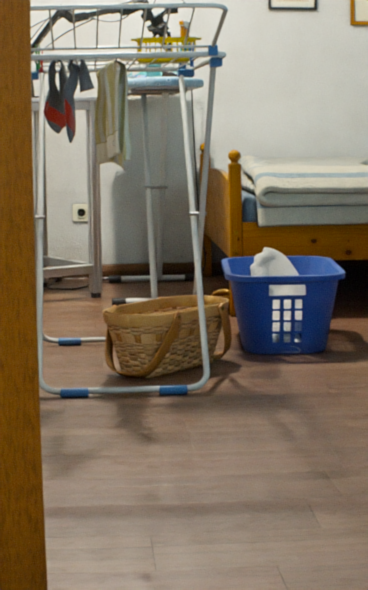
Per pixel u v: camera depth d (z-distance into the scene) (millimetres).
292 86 6005
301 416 3236
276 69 5989
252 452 2900
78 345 4284
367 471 2723
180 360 3820
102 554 2229
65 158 5977
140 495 2582
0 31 1666
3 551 1760
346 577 2092
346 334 4417
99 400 3455
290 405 3361
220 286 5686
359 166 4835
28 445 1743
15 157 1690
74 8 2883
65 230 6022
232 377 3731
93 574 2129
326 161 5401
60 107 3777
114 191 6014
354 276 5966
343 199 4754
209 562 2182
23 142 1688
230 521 2406
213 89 3436
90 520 2422
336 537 2298
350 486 2616
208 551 2240
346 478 2675
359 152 6069
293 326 4046
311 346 4071
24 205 1699
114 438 3045
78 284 5825
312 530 2341
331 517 2415
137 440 3024
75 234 6028
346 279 5863
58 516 2448
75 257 6042
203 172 3688
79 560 2199
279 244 4809
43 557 1765
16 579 1767
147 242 6056
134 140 5989
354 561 2168
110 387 3500
